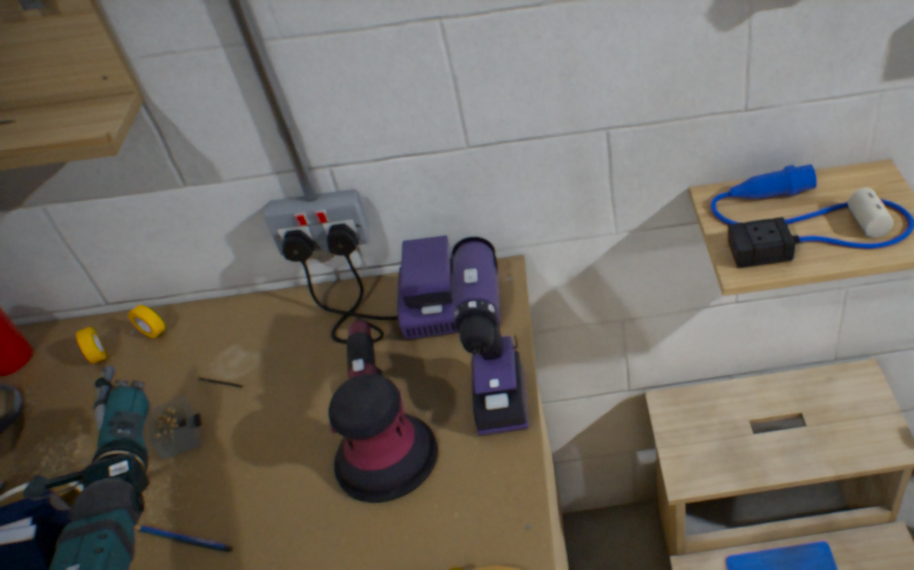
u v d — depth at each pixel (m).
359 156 1.373
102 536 0.976
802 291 1.714
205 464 1.268
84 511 1.023
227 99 1.277
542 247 1.551
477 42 1.264
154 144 1.313
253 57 1.215
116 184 1.352
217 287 1.521
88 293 1.494
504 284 1.498
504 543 1.137
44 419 1.355
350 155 1.369
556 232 1.531
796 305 1.740
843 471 1.658
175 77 1.243
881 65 1.377
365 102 1.309
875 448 1.690
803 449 1.701
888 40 1.348
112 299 1.510
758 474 1.668
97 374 1.417
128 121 1.198
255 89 1.272
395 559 1.133
